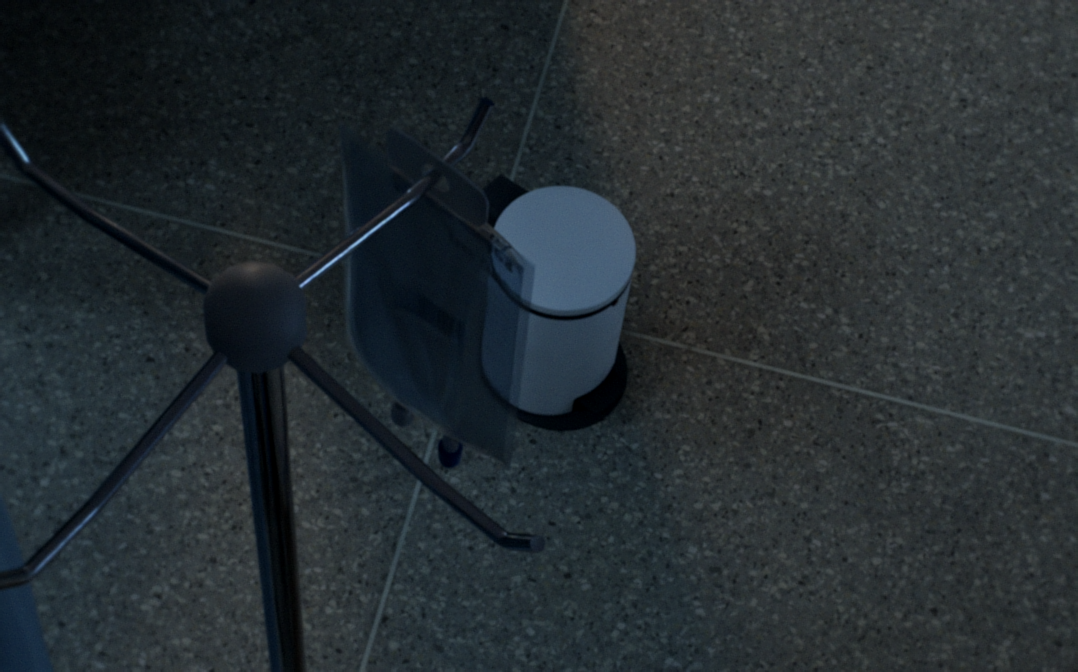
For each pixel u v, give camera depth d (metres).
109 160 2.875
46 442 2.670
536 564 2.642
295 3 3.024
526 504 2.680
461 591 2.617
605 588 2.634
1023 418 2.793
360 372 2.751
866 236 2.910
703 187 2.927
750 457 2.735
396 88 2.967
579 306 2.504
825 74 3.035
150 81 2.942
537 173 2.918
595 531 2.669
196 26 2.992
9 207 2.829
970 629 2.645
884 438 2.763
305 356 0.737
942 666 2.618
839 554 2.680
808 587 2.655
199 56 2.968
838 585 2.659
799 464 2.736
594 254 2.534
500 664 2.576
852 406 2.782
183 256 2.813
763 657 2.606
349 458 2.692
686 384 2.779
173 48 2.971
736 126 2.980
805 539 2.686
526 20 3.040
